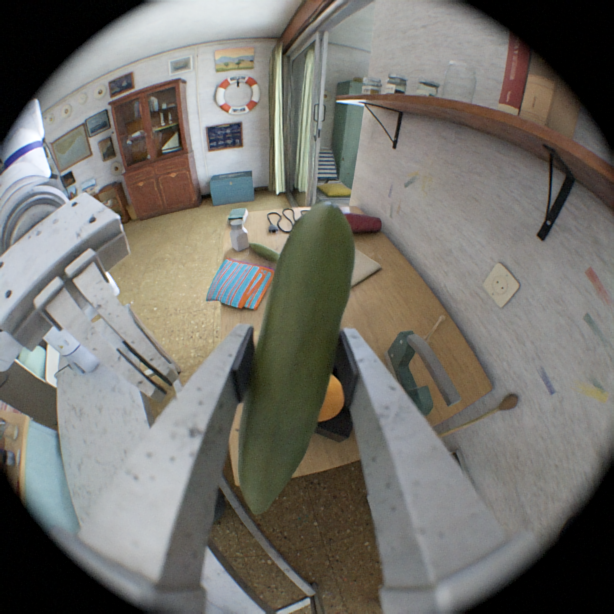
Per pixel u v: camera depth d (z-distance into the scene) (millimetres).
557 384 229
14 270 56
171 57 1162
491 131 233
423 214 597
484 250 409
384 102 381
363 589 422
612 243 96
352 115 2139
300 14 707
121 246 127
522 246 302
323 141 2732
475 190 384
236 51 1380
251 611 149
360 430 63
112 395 489
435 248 582
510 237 327
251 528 591
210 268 1836
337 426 355
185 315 1481
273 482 79
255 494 80
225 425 59
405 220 692
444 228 526
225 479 749
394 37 327
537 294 284
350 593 411
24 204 62
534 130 105
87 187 1963
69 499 246
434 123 414
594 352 148
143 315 1452
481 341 455
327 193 2234
